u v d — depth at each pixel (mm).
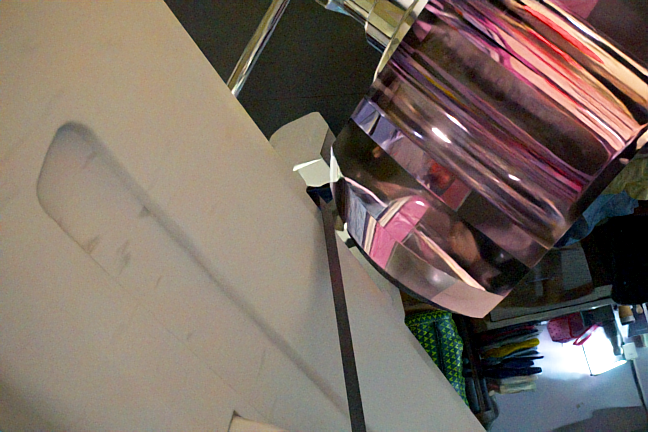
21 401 63
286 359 107
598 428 2937
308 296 115
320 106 1843
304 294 114
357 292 133
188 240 92
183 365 81
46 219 69
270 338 105
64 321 67
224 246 98
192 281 92
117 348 72
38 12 77
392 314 147
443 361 2244
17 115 70
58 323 66
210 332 92
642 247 2281
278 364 105
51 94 75
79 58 82
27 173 69
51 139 73
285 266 112
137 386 73
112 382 70
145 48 95
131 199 86
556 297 2471
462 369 2382
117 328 73
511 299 2421
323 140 165
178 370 80
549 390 2940
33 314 64
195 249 93
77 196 77
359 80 1728
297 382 108
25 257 65
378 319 138
